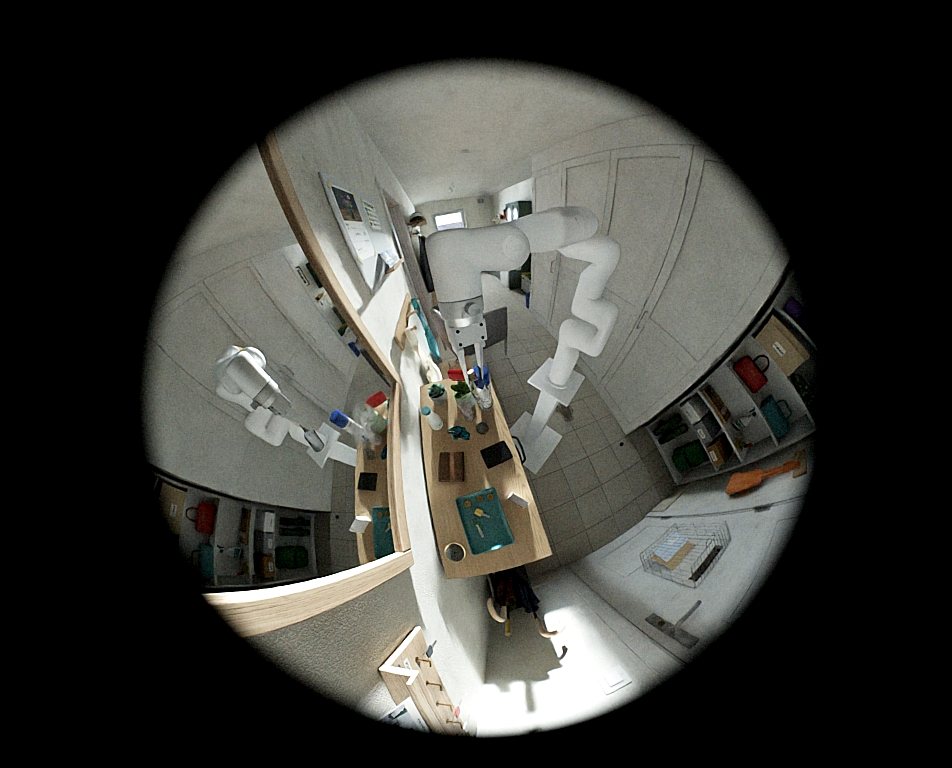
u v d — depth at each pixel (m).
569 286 1.588
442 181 1.485
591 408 1.622
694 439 0.898
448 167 1.021
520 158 0.859
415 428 0.646
